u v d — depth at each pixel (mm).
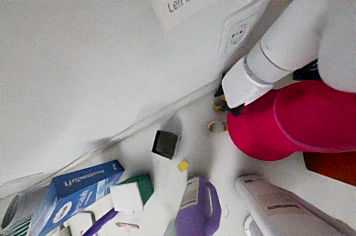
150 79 182
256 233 204
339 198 194
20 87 92
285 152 214
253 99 167
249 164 273
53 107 134
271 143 188
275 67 95
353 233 107
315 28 58
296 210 118
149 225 352
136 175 402
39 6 58
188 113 361
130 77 157
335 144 120
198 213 151
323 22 55
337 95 128
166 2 78
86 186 259
